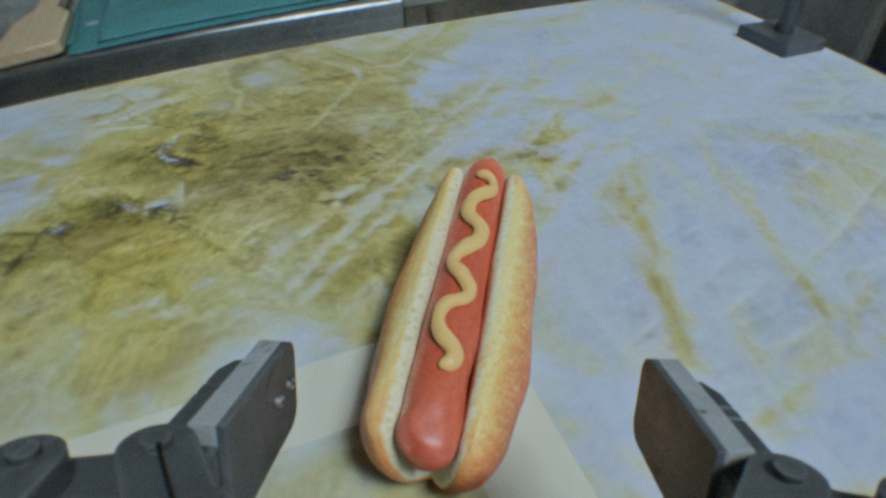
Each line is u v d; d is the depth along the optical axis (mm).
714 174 319
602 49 468
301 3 555
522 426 197
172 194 313
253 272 262
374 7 564
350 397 208
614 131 358
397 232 283
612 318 236
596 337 228
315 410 203
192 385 212
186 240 281
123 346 227
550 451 189
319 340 229
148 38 501
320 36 561
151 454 74
